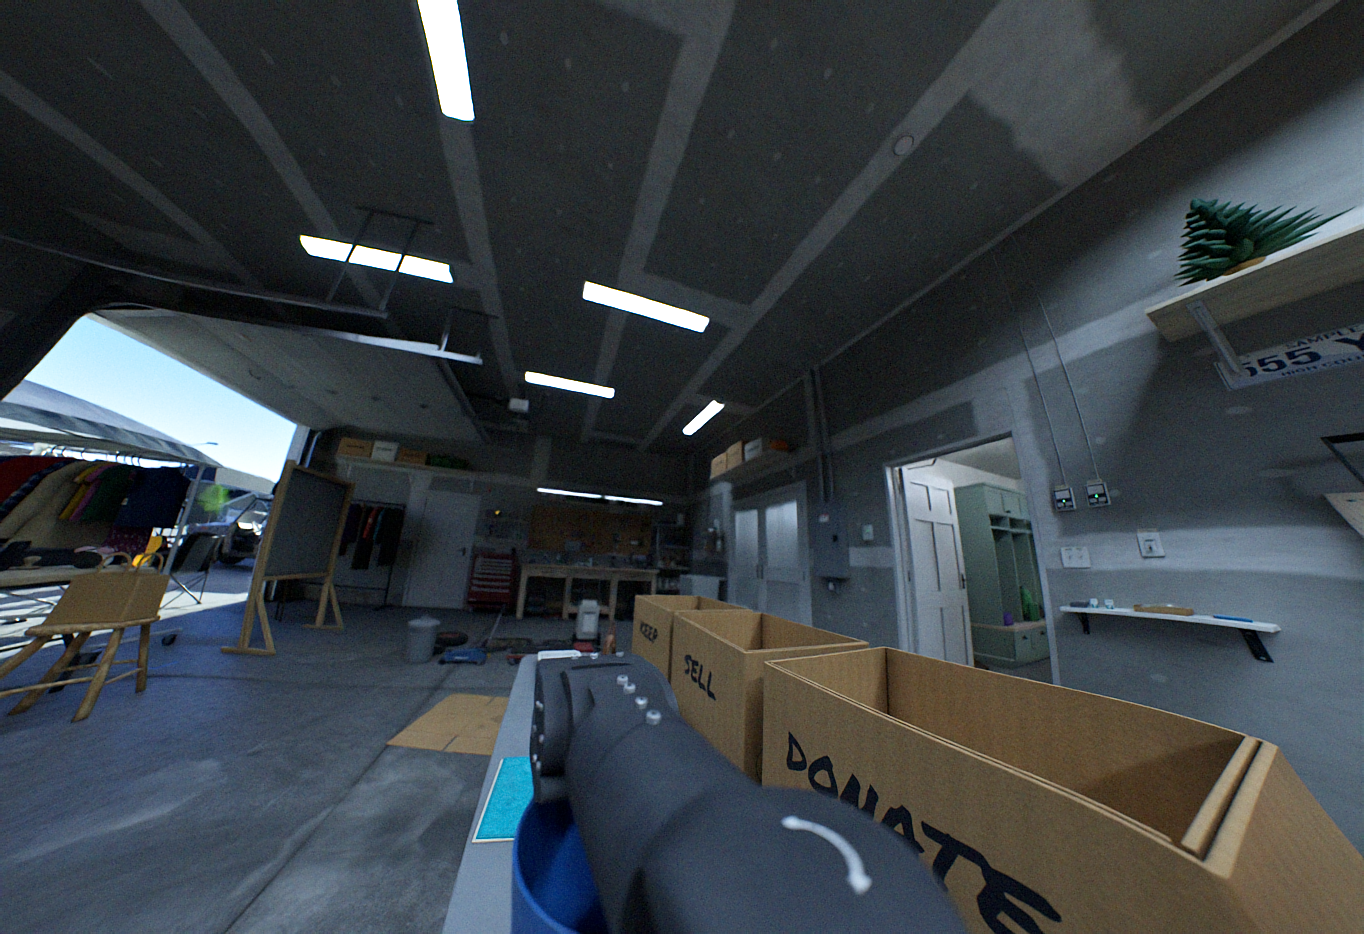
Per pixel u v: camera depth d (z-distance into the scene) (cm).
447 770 134.4
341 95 133.2
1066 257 155.8
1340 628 87.7
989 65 114.1
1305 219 89.4
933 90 124.8
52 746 112.3
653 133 156.0
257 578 230.9
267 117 139.4
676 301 276.5
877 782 27.9
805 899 5.0
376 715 170.3
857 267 227.7
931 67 117.5
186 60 122.7
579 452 641.8
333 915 68.0
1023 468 172.7
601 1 107.7
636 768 10.4
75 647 136.3
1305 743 89.9
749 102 139.7
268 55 119.6
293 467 259.7
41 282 183.1
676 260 235.7
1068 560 147.0
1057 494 154.0
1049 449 161.1
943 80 120.9
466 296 276.8
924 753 24.8
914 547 249.7
